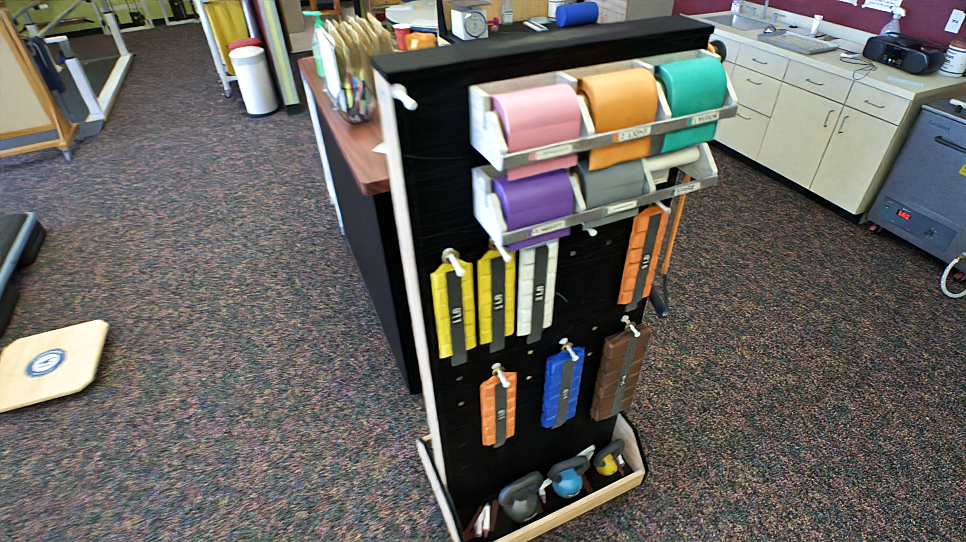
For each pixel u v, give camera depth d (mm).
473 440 1376
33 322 2461
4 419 2001
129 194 3474
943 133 2404
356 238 2233
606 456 1646
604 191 893
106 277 2740
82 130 4388
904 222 2698
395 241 1518
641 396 2064
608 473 1634
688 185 955
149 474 1815
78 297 2609
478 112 771
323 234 3030
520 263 1030
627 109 810
